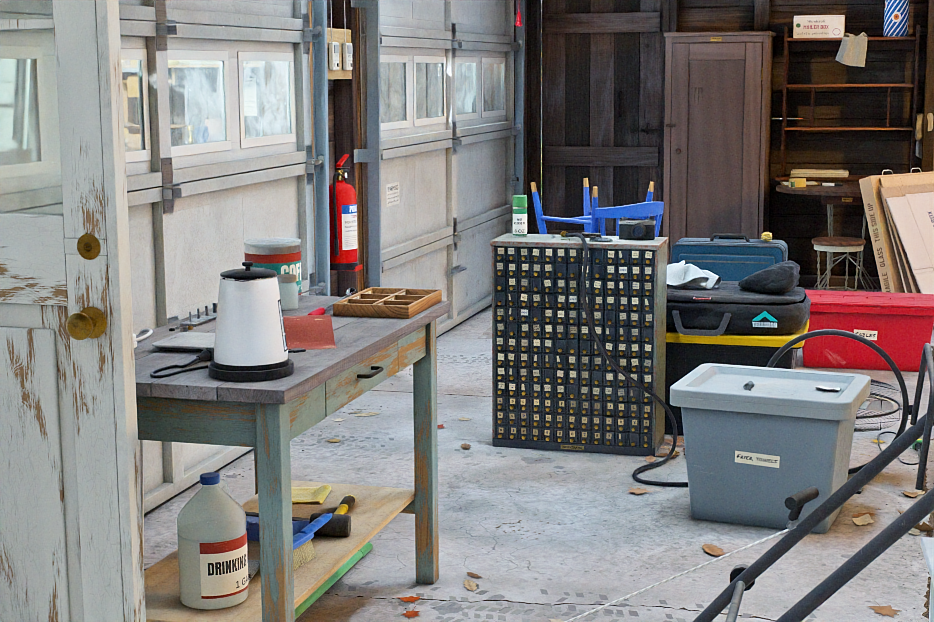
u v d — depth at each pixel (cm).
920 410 621.5
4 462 301.8
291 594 311.9
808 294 727.7
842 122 960.5
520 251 551.9
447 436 583.3
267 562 308.1
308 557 356.6
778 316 561.0
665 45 973.6
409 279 755.5
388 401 645.8
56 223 288.5
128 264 289.1
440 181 802.6
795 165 972.9
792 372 488.7
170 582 342.0
